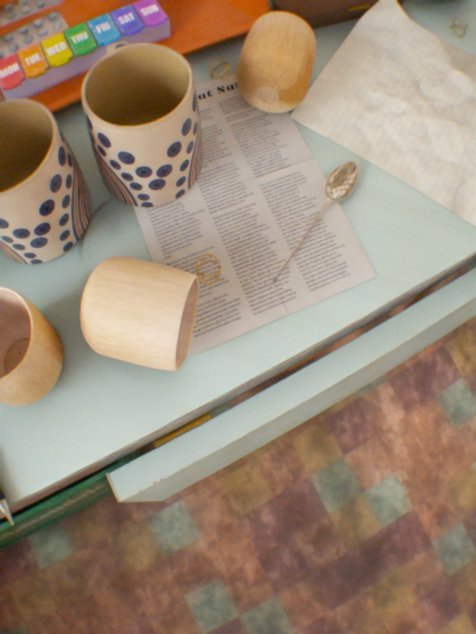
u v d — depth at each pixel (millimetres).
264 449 1075
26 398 327
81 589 961
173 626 945
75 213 376
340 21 494
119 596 961
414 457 1077
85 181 397
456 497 1048
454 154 442
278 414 391
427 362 1150
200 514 1025
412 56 488
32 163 409
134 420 357
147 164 359
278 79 396
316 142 443
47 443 349
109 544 996
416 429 1098
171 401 363
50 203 341
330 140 444
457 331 1178
